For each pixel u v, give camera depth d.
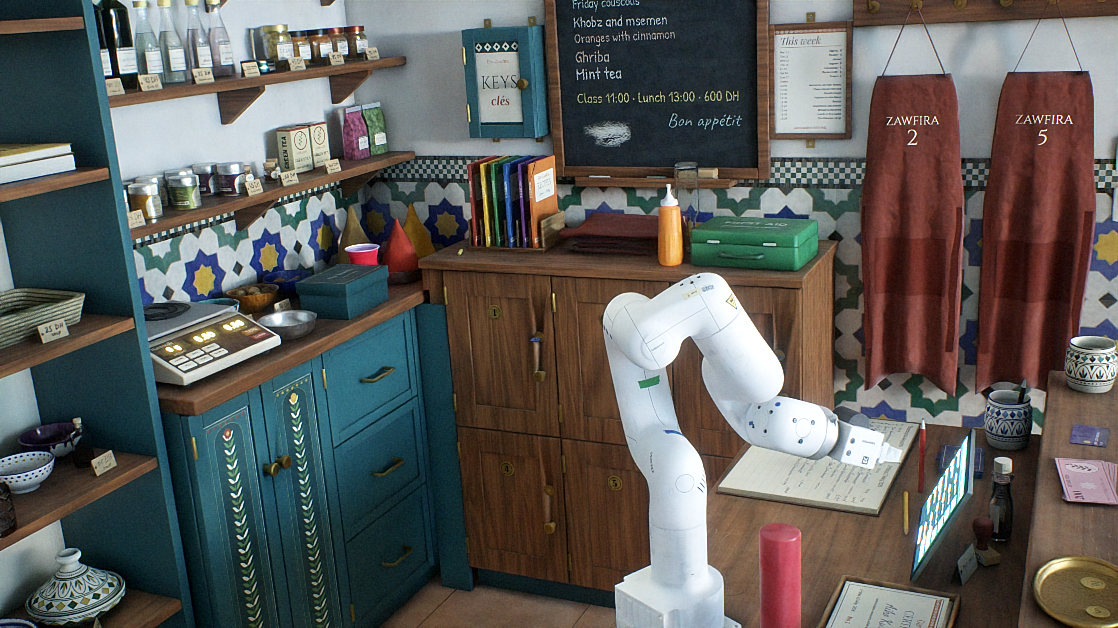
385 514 3.020
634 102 3.065
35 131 2.223
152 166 2.720
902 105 2.739
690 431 2.834
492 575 3.287
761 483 2.055
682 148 3.044
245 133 3.013
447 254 3.059
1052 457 1.798
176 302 2.686
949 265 2.789
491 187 3.054
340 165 3.194
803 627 1.613
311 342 2.644
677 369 2.802
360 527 2.915
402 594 3.219
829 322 2.946
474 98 3.170
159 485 2.354
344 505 2.843
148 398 2.297
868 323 2.905
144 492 2.379
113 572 2.458
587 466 2.996
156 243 2.743
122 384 2.317
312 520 2.735
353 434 2.860
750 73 2.913
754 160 2.971
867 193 2.832
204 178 2.788
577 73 3.111
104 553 2.487
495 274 2.945
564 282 2.867
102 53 2.440
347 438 2.838
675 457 1.531
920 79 2.706
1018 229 2.712
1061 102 2.594
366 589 2.969
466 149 3.336
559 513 3.068
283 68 3.027
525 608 3.171
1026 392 2.855
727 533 1.903
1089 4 2.544
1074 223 2.650
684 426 2.837
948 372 2.865
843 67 2.815
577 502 3.033
